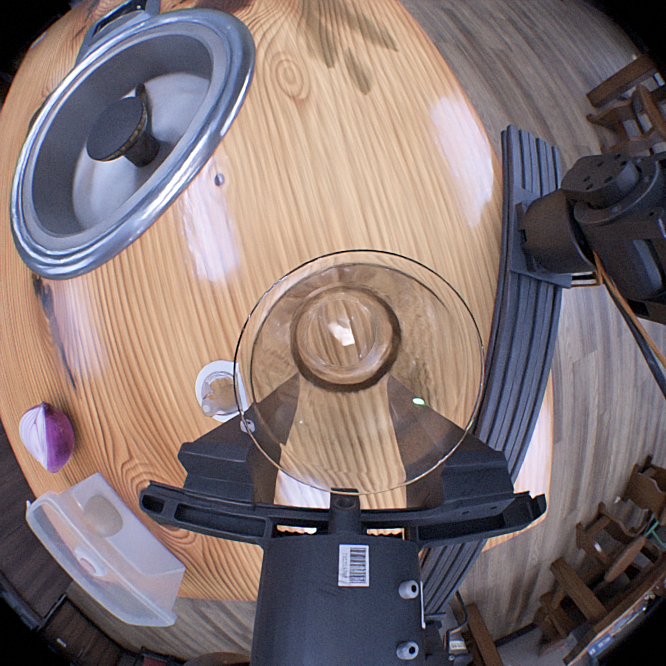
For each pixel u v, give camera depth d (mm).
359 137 204
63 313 212
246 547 240
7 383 217
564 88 834
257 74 194
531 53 809
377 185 209
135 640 1215
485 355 224
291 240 212
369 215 211
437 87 198
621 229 75
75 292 210
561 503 1059
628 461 1062
